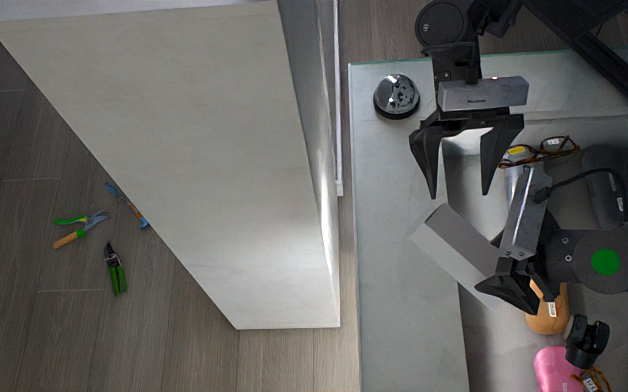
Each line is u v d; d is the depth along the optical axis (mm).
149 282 1971
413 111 1055
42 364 1879
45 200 2153
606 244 519
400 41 2329
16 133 2303
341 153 2035
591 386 814
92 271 2009
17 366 1884
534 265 605
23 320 1952
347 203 2034
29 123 2319
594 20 1072
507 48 2265
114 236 2061
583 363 807
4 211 2148
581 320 821
